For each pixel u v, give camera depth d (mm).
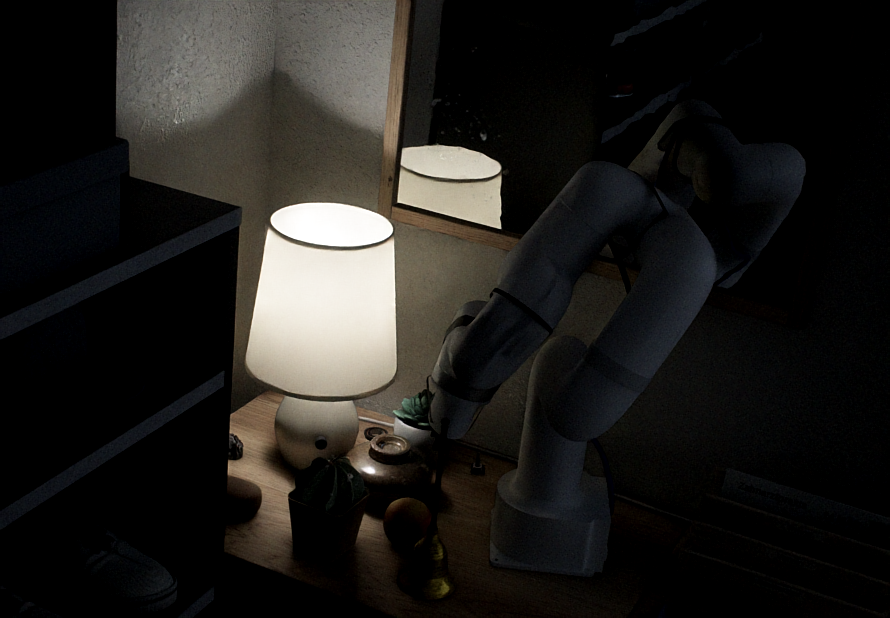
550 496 1721
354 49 1909
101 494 1563
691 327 1831
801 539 1734
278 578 1676
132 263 1233
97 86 1166
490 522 1827
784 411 1814
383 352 1811
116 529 1520
